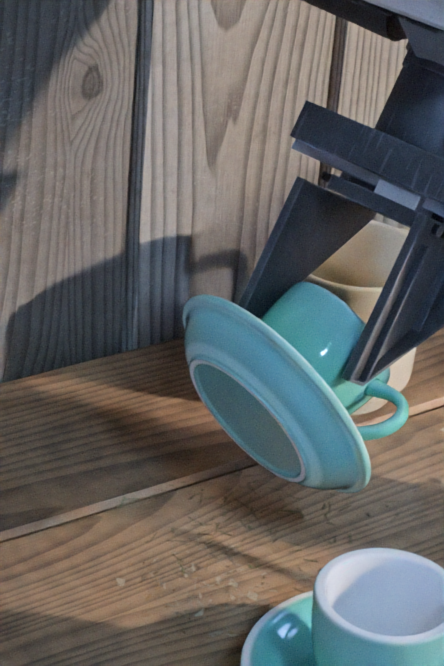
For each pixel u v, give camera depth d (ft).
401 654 2.288
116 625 2.582
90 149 3.054
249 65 3.159
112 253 3.192
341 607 2.451
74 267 3.159
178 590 2.664
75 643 2.539
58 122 2.989
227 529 2.808
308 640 2.541
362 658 2.301
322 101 3.296
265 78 3.194
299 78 3.238
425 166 2.505
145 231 3.210
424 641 2.287
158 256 3.255
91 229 3.139
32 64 2.904
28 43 2.880
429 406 3.185
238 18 3.094
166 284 3.299
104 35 2.956
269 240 2.613
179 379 3.189
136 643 2.550
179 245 3.271
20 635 2.544
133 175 3.161
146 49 3.030
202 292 3.359
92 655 2.519
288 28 3.167
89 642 2.544
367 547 2.793
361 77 3.321
